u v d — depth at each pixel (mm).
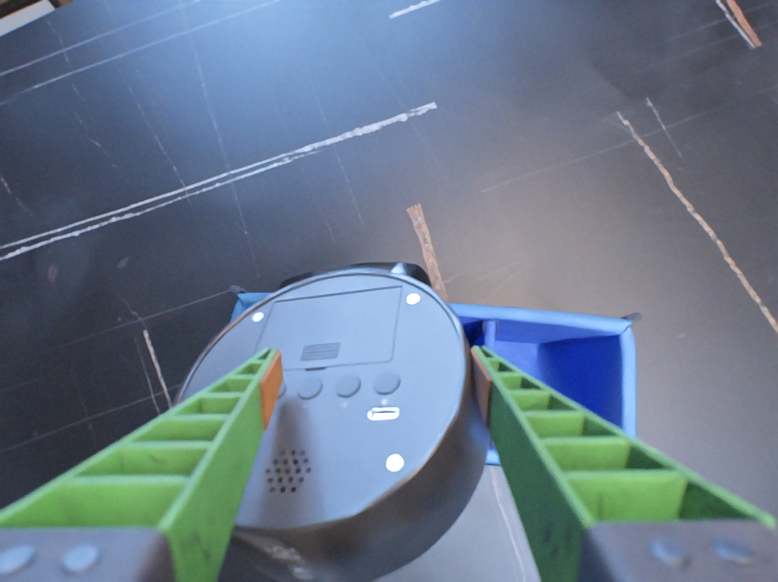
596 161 478
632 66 491
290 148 511
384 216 490
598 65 494
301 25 534
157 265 504
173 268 502
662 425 434
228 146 519
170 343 489
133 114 536
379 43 522
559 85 495
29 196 532
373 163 500
